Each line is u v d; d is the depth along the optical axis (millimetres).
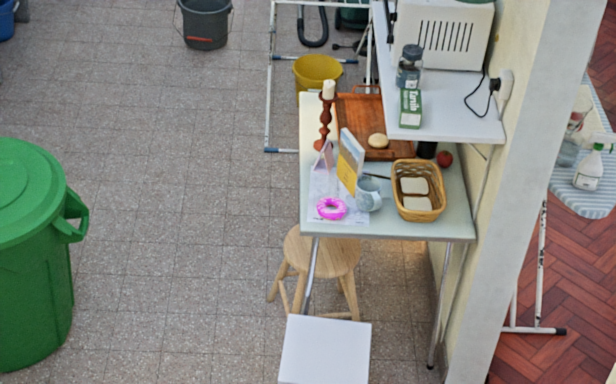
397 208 3009
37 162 3122
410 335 3604
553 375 3499
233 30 5278
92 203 4064
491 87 2673
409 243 4008
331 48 5201
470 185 3149
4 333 3170
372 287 3789
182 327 3554
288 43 5211
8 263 2939
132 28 5218
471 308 3140
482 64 2953
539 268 3624
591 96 3416
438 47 2873
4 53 4931
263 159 4387
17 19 5163
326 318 3401
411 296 3765
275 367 3436
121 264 3790
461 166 3307
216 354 3465
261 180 4266
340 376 3018
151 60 4978
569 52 2445
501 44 2813
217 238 3948
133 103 4663
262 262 3856
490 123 2746
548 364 3539
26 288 3084
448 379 3409
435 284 3689
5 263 2932
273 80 4911
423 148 3229
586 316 3747
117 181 4190
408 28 2826
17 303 3100
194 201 4121
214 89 4808
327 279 3806
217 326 3570
